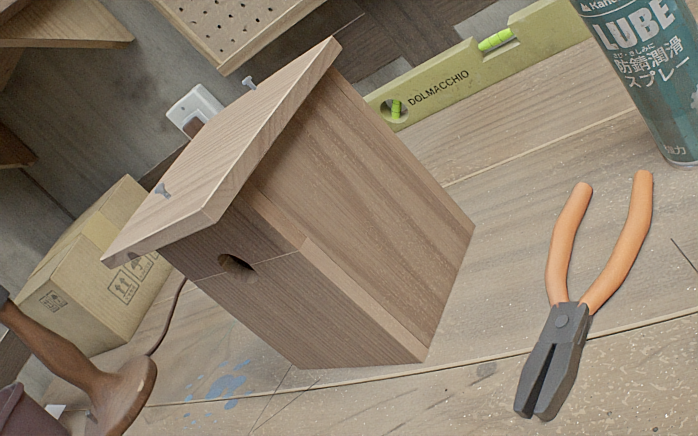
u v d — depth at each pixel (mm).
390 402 385
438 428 339
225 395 544
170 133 929
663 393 250
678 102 304
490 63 603
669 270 298
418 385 379
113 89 898
